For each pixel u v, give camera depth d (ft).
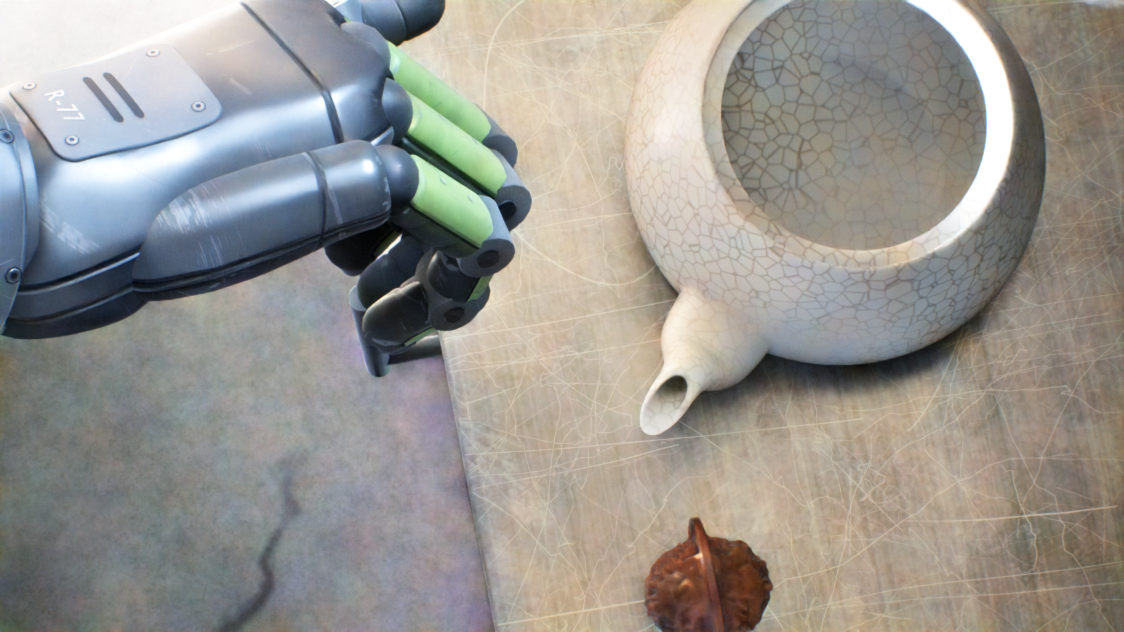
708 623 2.940
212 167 2.176
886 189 3.111
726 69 2.884
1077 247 3.123
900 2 3.100
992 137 2.880
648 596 2.979
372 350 4.394
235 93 2.207
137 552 5.683
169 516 5.697
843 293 2.868
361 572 5.681
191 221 2.152
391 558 5.687
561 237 3.118
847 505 3.067
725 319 2.945
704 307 2.949
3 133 2.104
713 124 2.873
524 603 3.043
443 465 5.723
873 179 3.113
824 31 3.125
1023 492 3.072
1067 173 3.139
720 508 3.065
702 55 2.879
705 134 2.871
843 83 3.128
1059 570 3.056
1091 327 3.106
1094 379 3.096
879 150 3.118
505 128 3.140
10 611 5.657
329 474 5.717
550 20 3.164
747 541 3.058
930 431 3.083
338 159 2.189
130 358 5.756
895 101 3.126
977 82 3.098
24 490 5.703
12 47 5.876
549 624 3.039
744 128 3.116
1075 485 3.074
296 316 5.776
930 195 3.110
